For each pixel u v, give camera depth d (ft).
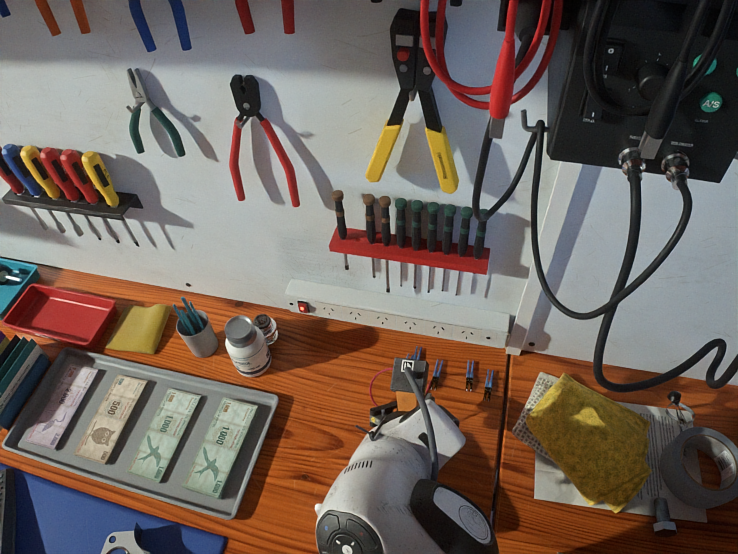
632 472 2.301
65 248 3.274
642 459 2.322
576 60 0.923
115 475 2.547
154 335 3.038
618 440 2.371
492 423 2.651
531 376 2.811
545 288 1.265
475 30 1.613
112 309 3.134
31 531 2.369
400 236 2.304
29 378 2.841
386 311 2.734
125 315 3.164
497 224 2.233
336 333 3.052
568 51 0.959
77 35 1.967
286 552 2.298
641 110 0.709
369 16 1.660
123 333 3.074
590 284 2.376
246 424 2.656
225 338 3.065
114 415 2.729
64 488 2.507
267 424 2.657
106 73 2.088
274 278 2.954
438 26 0.703
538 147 1.114
